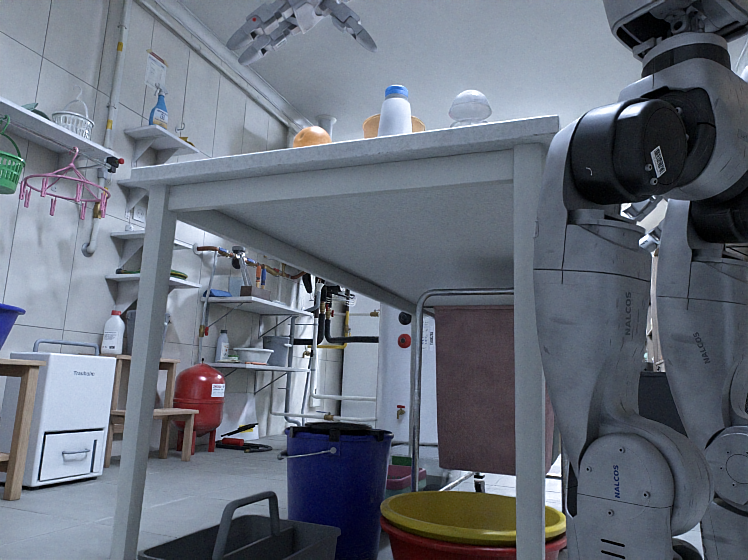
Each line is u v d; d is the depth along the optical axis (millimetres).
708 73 561
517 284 777
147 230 1042
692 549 484
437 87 4138
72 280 2666
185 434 2830
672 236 696
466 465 1491
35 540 1417
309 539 1236
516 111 4443
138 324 1011
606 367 516
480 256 1516
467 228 1253
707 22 649
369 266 1713
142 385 987
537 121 782
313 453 1301
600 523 486
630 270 522
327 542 1149
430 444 3758
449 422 1520
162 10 3270
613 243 521
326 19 3414
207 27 3539
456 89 4154
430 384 3810
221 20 3469
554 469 3102
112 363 2312
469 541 999
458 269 1699
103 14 2874
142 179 1037
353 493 1310
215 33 3604
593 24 3350
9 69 2404
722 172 578
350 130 4912
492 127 804
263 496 1134
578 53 3644
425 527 1018
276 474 2544
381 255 1557
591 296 522
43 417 2022
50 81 2584
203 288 3549
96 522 1609
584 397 518
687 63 571
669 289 694
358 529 1311
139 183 1051
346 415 5159
